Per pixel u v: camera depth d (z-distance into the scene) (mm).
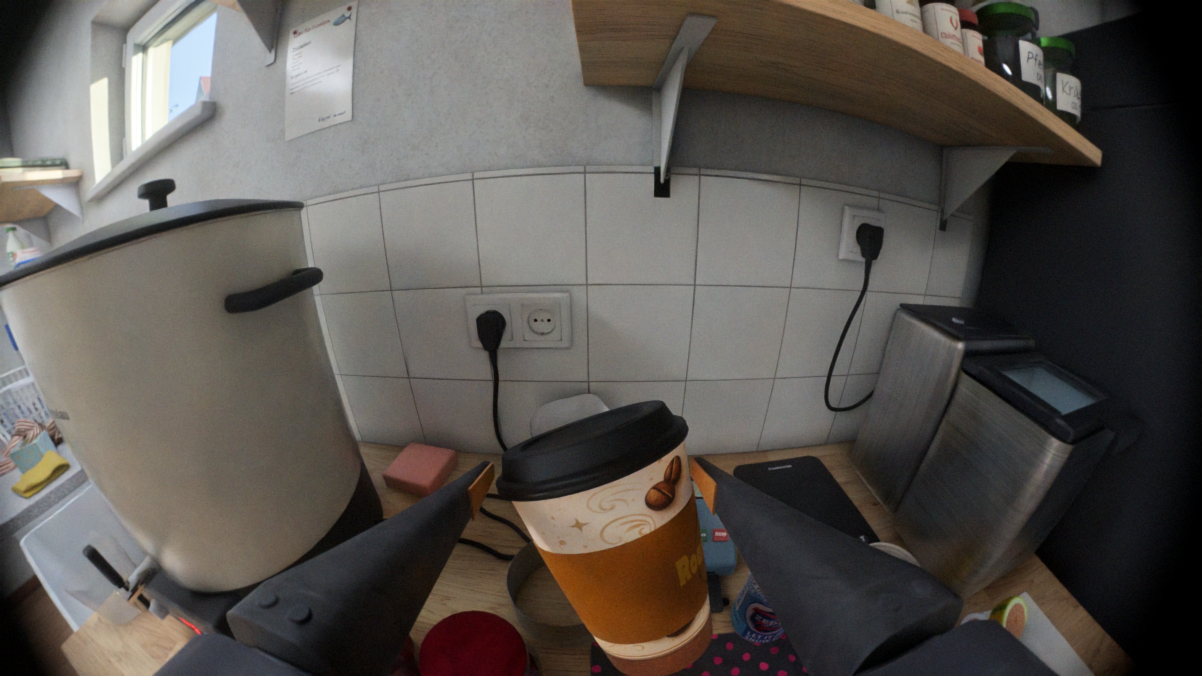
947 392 311
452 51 382
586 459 113
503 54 385
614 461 112
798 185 429
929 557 281
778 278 479
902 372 395
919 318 366
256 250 225
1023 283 326
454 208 459
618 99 406
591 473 109
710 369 534
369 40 367
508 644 197
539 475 116
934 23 169
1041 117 147
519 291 499
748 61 281
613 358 532
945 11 153
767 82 332
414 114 414
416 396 570
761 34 218
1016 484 183
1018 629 142
